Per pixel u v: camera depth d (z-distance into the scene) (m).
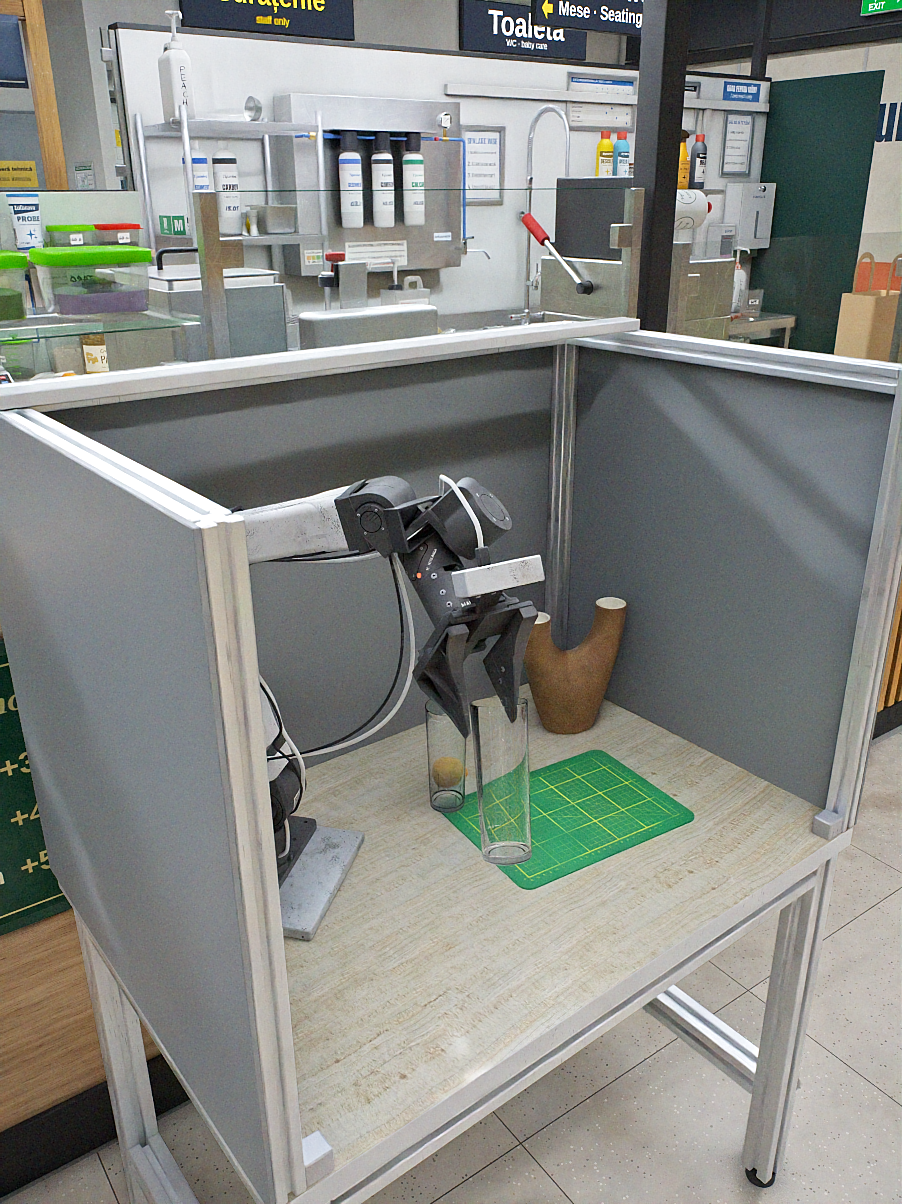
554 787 1.446
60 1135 1.637
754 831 1.348
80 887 1.157
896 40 6.747
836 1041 1.889
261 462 1.296
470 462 1.519
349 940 1.158
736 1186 1.616
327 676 1.473
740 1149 1.679
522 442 1.573
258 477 1.300
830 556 1.284
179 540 0.629
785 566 1.343
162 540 0.653
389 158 3.930
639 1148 1.682
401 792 1.442
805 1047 1.877
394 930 1.173
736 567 1.410
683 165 4.915
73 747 1.008
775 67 7.491
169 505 0.651
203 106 3.703
